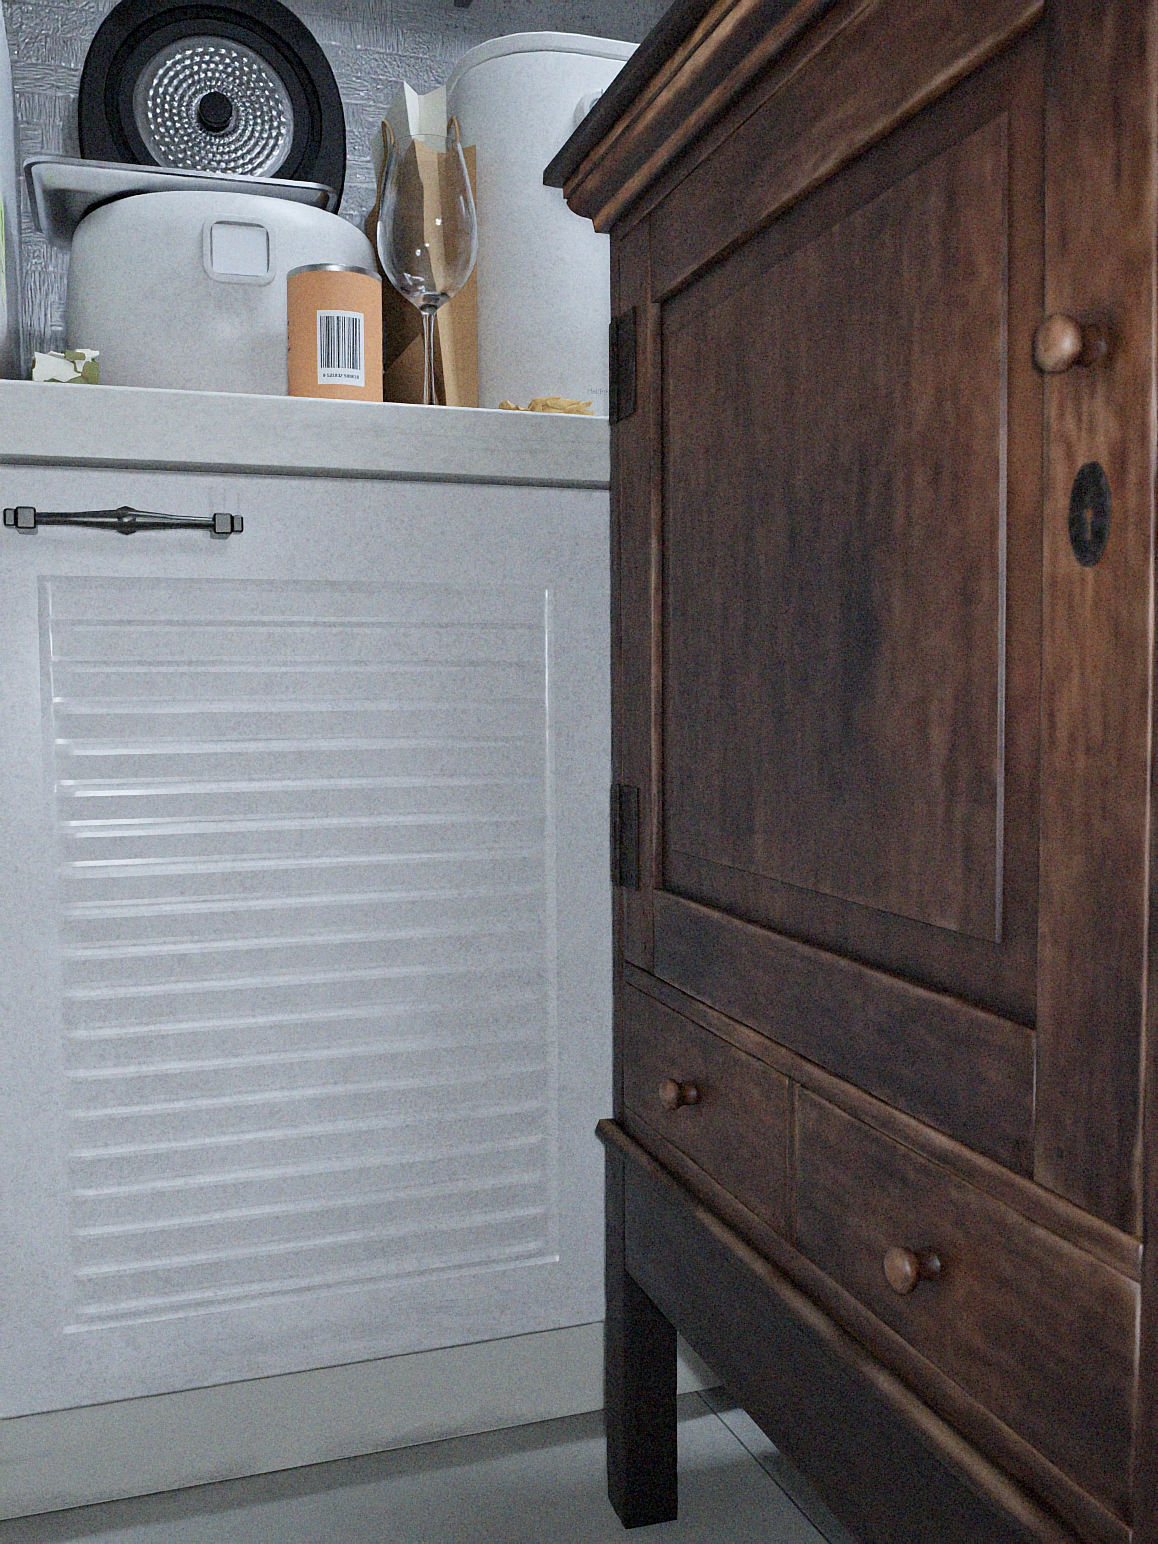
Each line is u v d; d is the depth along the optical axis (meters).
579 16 1.632
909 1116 0.617
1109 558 0.478
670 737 0.888
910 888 0.613
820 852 0.695
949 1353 0.586
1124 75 0.462
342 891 1.017
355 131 1.551
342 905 1.014
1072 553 0.497
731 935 0.798
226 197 1.119
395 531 1.011
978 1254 0.564
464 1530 0.992
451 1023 1.049
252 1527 0.996
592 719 1.071
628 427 0.945
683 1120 0.877
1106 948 0.484
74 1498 1.018
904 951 0.627
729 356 0.786
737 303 0.773
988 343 0.546
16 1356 0.951
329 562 0.996
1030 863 0.536
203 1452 1.048
